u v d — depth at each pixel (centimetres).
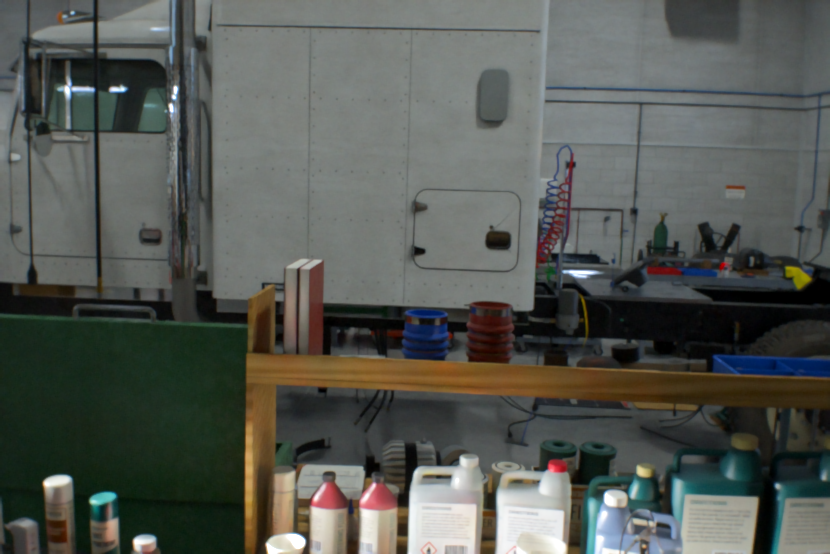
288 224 470.0
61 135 502.0
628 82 1213.3
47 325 219.4
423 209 462.3
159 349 218.2
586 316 541.4
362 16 451.3
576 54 1213.3
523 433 594.0
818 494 198.6
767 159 1213.1
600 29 1206.0
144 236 507.7
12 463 227.3
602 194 1238.0
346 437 573.3
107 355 219.6
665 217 1235.7
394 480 247.1
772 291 606.2
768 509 203.5
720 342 535.7
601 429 609.3
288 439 565.9
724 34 1193.6
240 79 460.8
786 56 1190.7
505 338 204.9
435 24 449.0
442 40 449.9
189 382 219.2
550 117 1228.3
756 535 202.4
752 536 201.0
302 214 468.6
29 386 222.8
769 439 498.4
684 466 211.2
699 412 661.1
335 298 473.8
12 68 513.3
